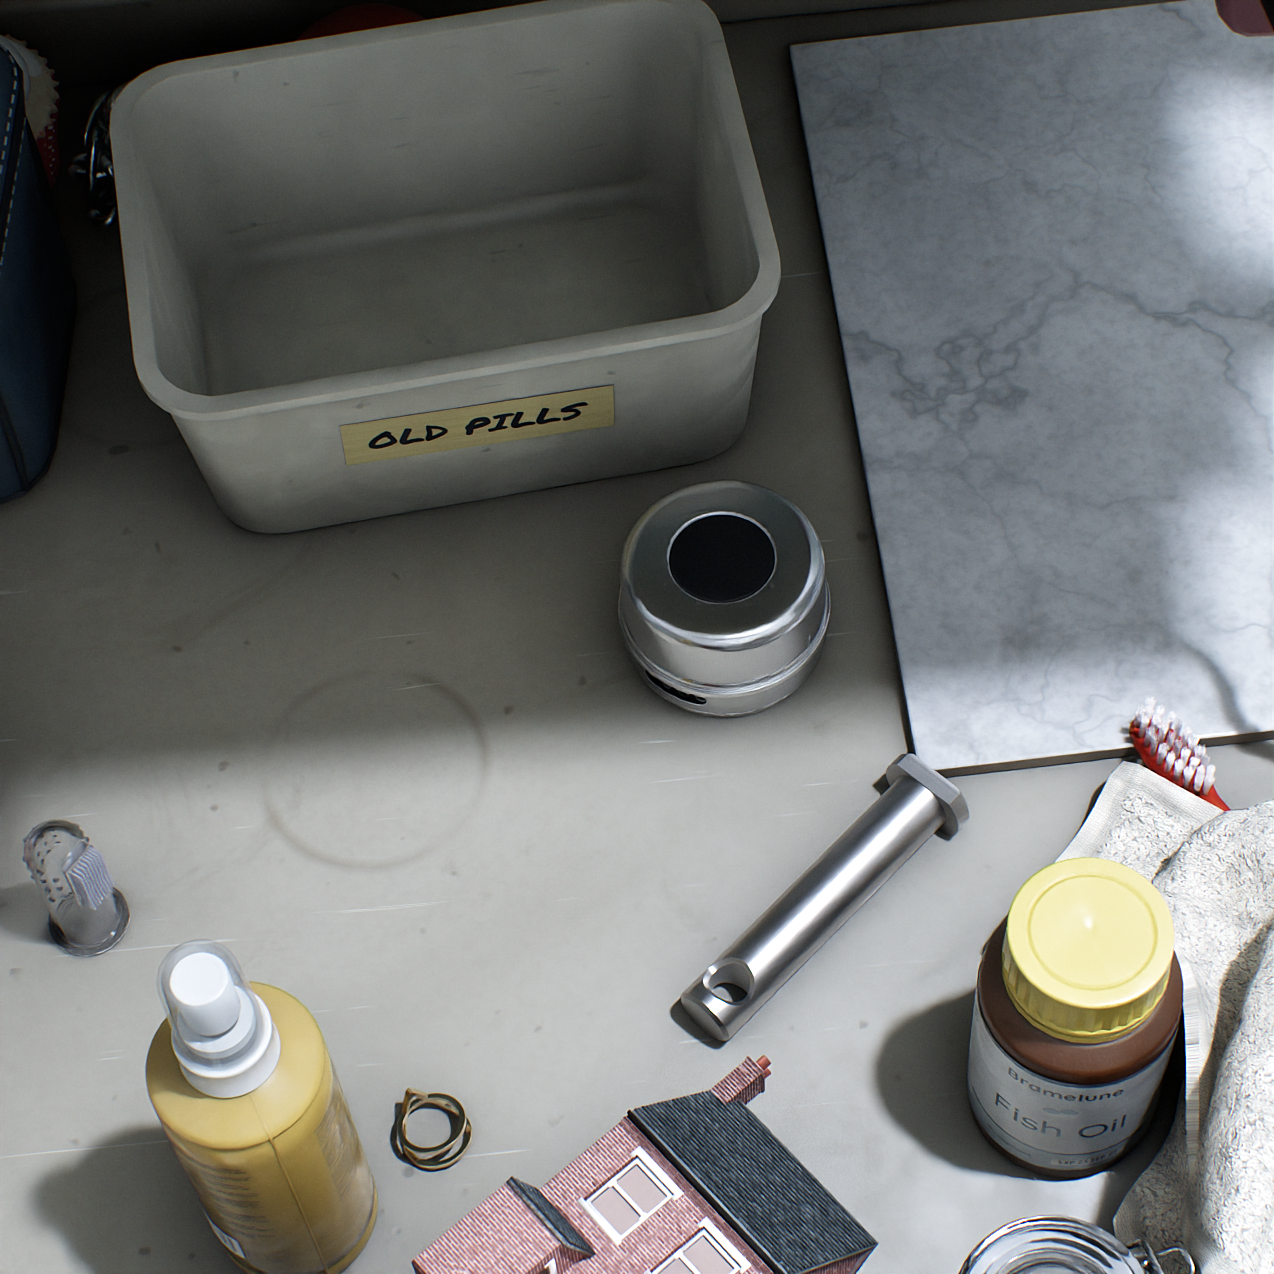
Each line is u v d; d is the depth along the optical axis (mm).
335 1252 818
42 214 970
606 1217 769
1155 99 1036
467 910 892
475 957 884
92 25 1044
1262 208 1009
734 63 1064
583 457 951
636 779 913
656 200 1026
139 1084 868
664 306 1003
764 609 890
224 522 970
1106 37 1052
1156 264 998
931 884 889
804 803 906
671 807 907
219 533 968
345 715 930
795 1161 806
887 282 1000
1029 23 1058
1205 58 1045
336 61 960
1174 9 1058
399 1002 878
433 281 1013
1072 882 766
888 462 962
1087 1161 825
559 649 939
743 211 917
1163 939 757
